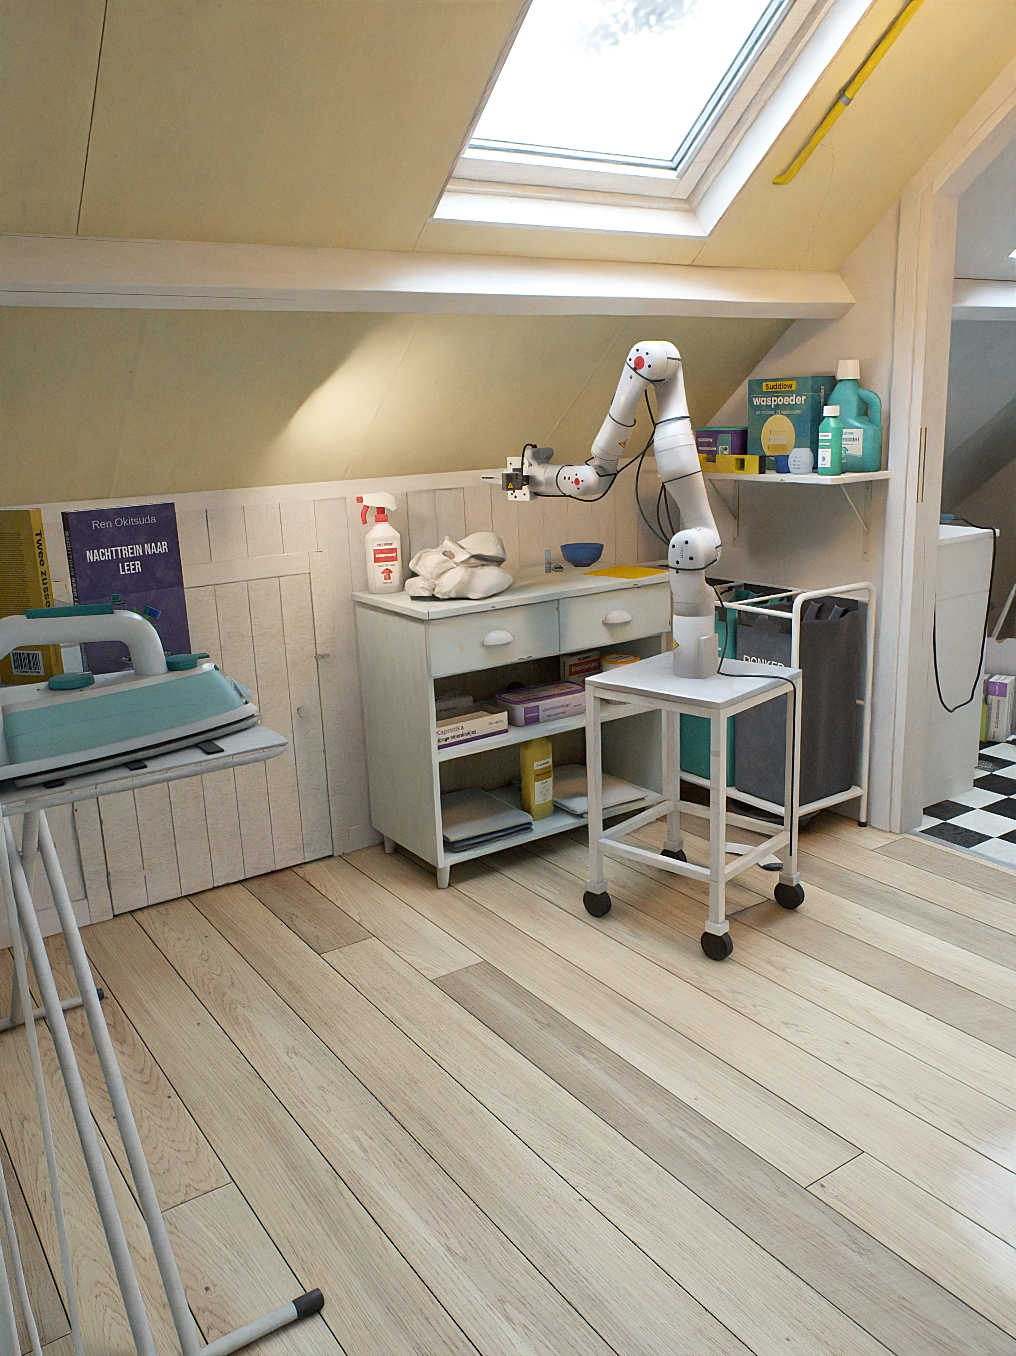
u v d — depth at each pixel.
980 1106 1.892
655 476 3.485
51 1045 2.190
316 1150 1.848
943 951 2.417
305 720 2.934
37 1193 1.771
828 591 2.851
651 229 2.471
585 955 2.462
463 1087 2.004
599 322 2.696
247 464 2.645
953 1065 2.010
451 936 2.577
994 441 4.553
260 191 1.939
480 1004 2.277
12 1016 2.219
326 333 2.340
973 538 3.126
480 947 2.518
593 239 2.411
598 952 2.473
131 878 2.741
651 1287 1.535
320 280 2.069
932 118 2.500
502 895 2.779
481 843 2.860
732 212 2.517
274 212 1.994
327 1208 1.712
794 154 2.422
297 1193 1.748
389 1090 2.002
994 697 3.780
